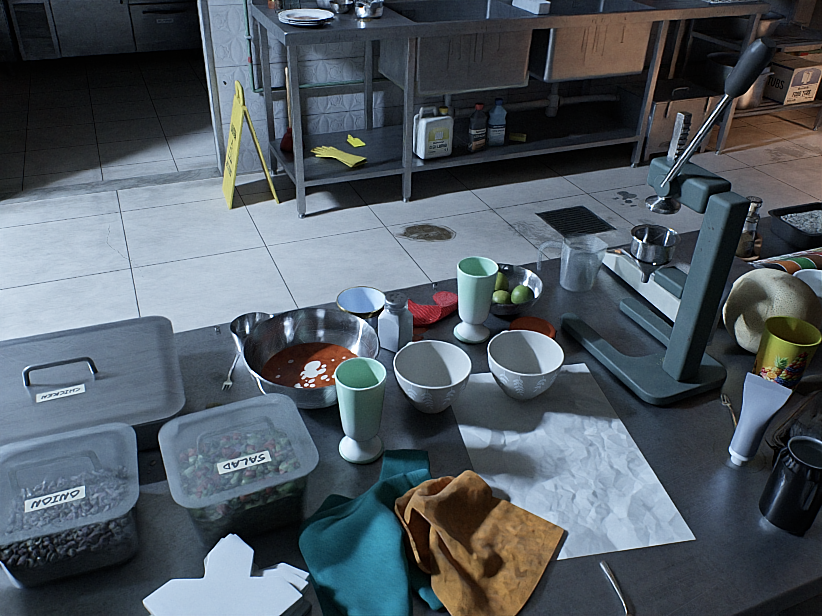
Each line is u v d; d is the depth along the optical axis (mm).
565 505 954
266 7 3546
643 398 1131
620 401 1137
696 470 1016
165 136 4517
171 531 900
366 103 4046
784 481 894
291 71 3201
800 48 5228
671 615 822
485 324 1307
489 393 1143
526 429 1075
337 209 3705
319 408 1102
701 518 943
